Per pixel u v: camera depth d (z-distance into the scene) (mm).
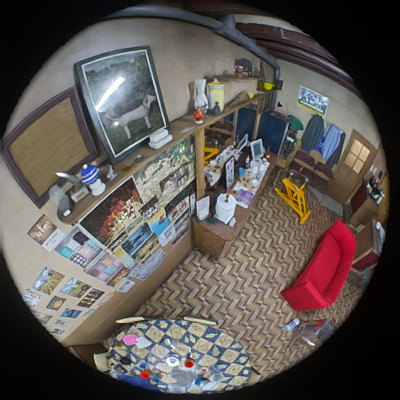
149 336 987
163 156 916
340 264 1384
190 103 862
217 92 775
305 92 1917
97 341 1121
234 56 908
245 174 2093
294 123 2341
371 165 1420
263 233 2485
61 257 539
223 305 1765
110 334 1362
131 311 1608
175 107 785
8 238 230
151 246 1289
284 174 3466
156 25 347
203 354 848
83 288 735
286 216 2664
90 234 682
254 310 1644
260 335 1337
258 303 1709
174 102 758
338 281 1113
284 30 431
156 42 428
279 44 844
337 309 1124
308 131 2345
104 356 693
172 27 405
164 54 509
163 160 934
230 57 880
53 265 494
